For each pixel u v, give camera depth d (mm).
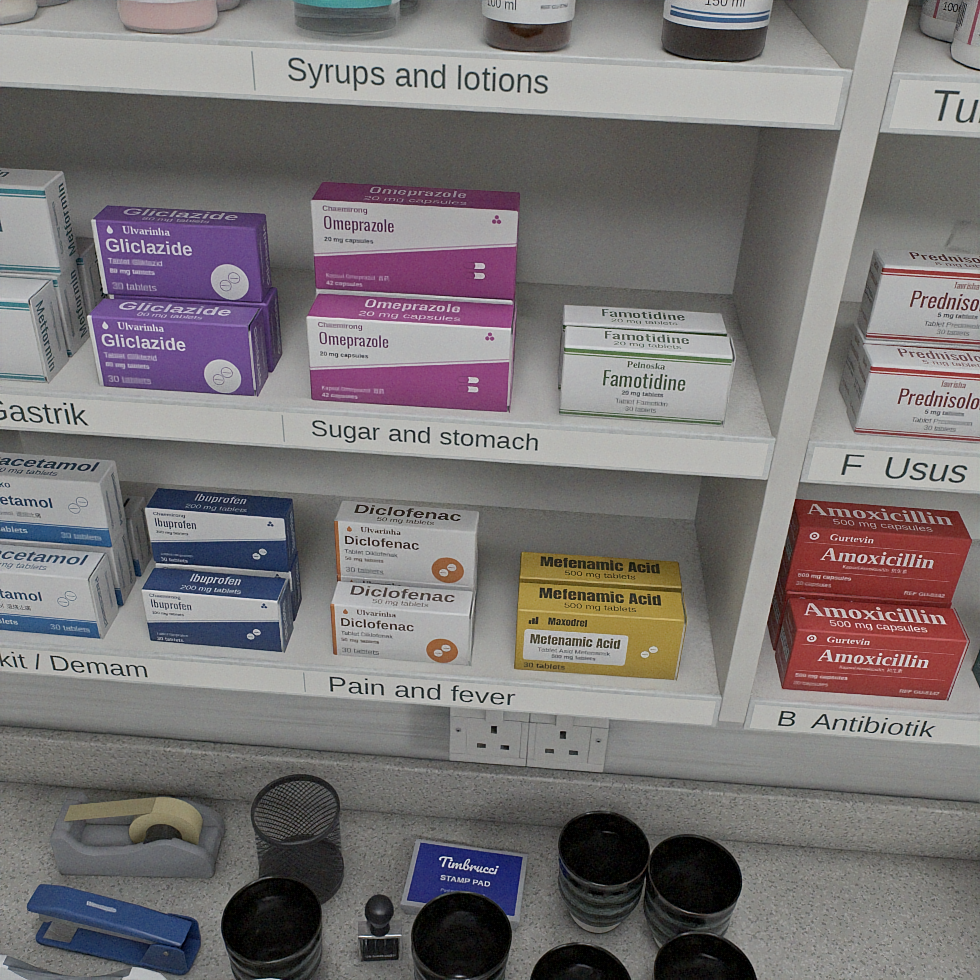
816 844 1105
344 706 1071
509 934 908
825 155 548
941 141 727
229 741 1111
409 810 1122
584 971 914
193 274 640
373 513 742
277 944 978
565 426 623
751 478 633
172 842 1030
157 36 521
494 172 761
